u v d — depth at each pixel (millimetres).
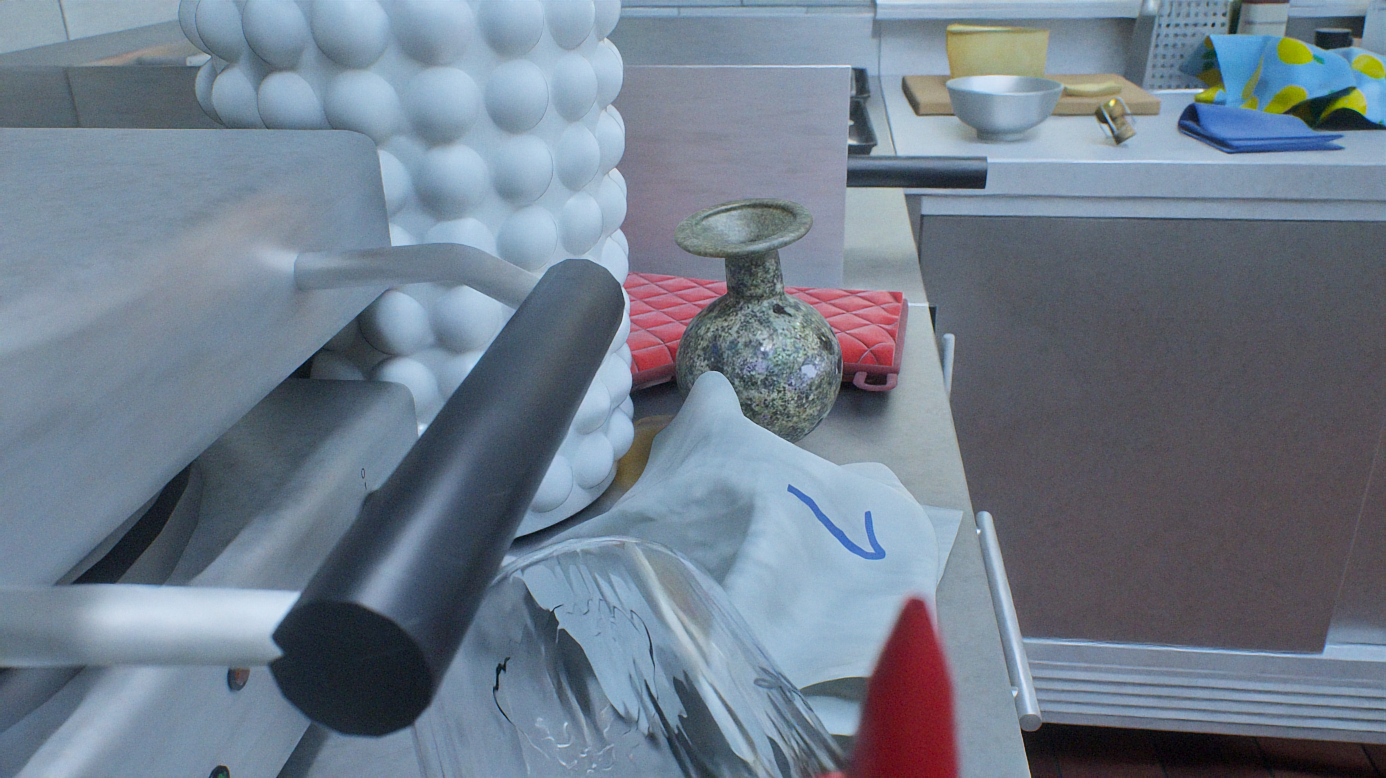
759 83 717
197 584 304
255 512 339
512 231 432
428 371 446
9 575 218
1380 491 1311
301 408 408
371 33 386
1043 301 1235
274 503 344
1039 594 1391
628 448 531
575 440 494
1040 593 1390
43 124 785
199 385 282
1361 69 1275
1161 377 1256
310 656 170
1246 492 1302
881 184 924
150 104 770
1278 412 1257
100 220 281
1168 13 1543
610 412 521
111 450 248
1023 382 1278
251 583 313
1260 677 1400
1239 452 1283
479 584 190
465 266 321
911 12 1625
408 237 422
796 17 1687
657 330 651
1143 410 1275
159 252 267
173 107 769
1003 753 367
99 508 244
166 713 272
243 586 310
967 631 427
